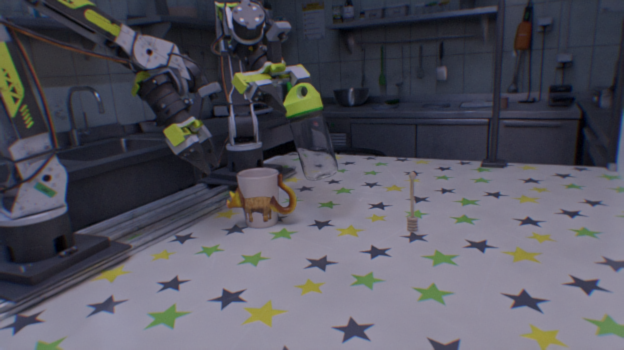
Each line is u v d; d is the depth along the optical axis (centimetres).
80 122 223.7
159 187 197.9
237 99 107.8
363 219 83.5
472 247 68.4
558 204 85.4
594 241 68.0
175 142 70.6
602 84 275.8
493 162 117.0
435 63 320.8
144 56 72.1
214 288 60.3
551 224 75.7
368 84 349.3
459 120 264.5
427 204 89.9
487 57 303.2
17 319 55.4
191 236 80.0
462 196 93.8
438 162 125.7
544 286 55.8
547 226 74.9
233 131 106.2
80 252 65.5
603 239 68.5
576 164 287.7
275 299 56.5
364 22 310.1
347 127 303.9
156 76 74.9
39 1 64.8
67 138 215.2
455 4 304.4
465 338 46.4
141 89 75.2
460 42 309.1
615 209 80.9
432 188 100.8
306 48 367.3
